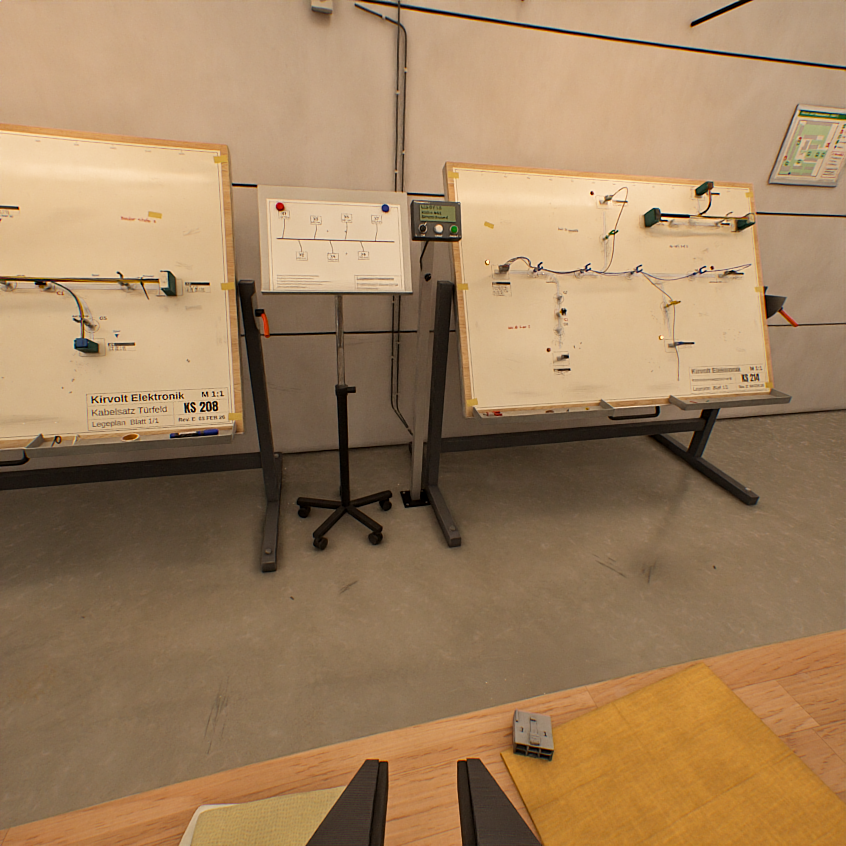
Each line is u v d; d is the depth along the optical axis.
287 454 2.410
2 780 1.074
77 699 1.236
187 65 1.615
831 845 0.331
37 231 1.390
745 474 2.458
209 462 1.822
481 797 0.083
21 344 1.363
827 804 0.353
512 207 1.775
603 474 2.387
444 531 1.889
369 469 2.321
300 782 0.348
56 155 1.415
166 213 1.478
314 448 2.436
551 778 0.355
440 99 1.844
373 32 1.696
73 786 1.066
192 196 1.500
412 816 0.333
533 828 0.330
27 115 1.580
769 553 1.897
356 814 0.079
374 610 1.541
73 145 1.427
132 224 1.452
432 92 1.826
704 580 1.739
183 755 1.126
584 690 0.424
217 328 1.494
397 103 1.801
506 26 1.787
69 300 1.399
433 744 0.376
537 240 1.792
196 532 1.838
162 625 1.447
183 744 1.148
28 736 1.156
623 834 0.327
